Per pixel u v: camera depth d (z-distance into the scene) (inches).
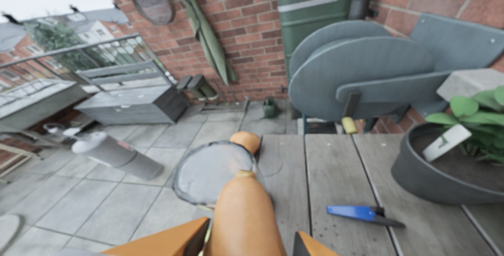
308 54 20.65
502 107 6.45
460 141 6.65
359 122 37.22
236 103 75.61
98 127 89.85
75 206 51.06
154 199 47.63
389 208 9.89
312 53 20.16
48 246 42.66
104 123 86.54
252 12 48.87
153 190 50.17
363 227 9.41
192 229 2.96
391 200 10.20
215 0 47.64
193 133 69.01
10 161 67.31
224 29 54.13
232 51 60.31
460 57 13.01
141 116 75.58
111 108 73.45
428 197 9.27
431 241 8.43
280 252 2.99
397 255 8.49
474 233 8.35
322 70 14.72
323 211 10.45
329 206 9.90
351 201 10.59
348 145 14.01
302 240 3.18
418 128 9.48
